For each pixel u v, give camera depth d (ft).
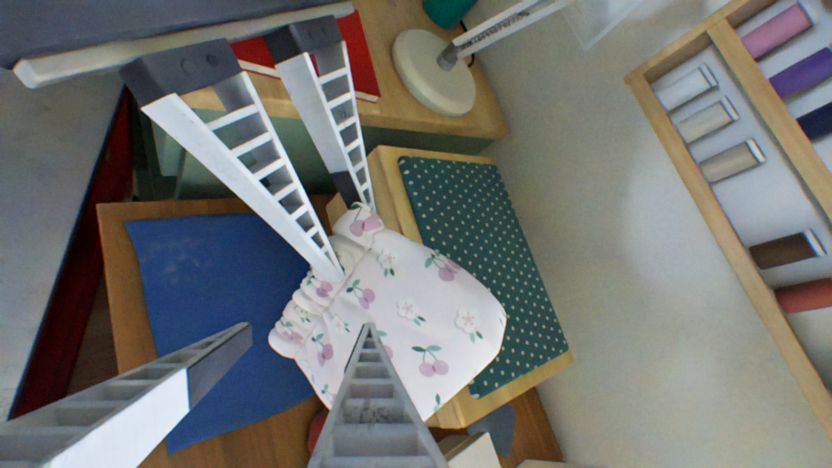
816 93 1.202
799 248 1.182
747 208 1.360
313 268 0.642
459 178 1.504
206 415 1.163
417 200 1.309
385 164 1.340
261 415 1.250
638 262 1.680
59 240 1.579
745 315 1.412
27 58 0.298
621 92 1.659
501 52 2.113
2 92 1.667
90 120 1.831
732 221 1.397
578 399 1.977
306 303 0.671
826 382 1.253
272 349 1.354
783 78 1.170
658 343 1.652
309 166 1.677
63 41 0.301
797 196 1.259
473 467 1.377
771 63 1.273
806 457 1.325
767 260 1.244
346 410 0.304
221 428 1.172
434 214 1.328
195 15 0.384
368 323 0.518
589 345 1.898
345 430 0.268
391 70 1.605
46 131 1.706
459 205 1.433
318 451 0.244
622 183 1.696
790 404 1.342
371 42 1.600
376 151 1.375
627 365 1.764
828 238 1.215
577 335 1.942
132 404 0.301
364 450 0.269
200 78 0.396
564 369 2.021
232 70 0.427
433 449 0.246
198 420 1.146
